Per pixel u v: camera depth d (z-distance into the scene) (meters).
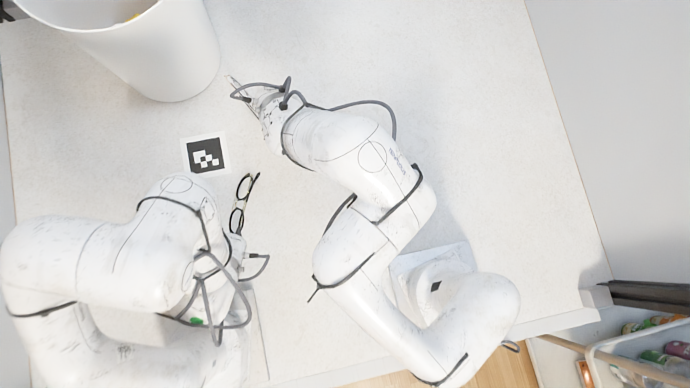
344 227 0.450
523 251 0.825
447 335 0.510
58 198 0.799
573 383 1.434
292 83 0.862
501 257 0.821
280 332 0.776
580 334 1.464
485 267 0.816
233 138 0.836
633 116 0.693
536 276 0.818
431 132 0.859
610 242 0.811
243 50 0.870
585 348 1.128
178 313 0.596
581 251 0.831
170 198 0.416
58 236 0.371
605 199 0.800
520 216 0.837
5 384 0.686
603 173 0.790
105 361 0.485
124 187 0.809
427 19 0.903
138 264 0.366
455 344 0.502
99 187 0.806
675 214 0.653
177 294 0.390
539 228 0.835
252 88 0.856
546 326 0.805
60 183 0.804
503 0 0.920
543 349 1.449
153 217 0.398
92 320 0.499
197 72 0.776
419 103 0.868
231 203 0.813
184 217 0.411
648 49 0.639
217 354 0.623
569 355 1.449
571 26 0.793
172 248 0.384
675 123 0.620
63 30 0.562
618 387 1.100
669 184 0.652
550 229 0.835
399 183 0.433
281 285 0.791
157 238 0.385
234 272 0.651
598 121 0.774
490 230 0.829
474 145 0.858
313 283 0.794
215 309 0.594
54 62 0.845
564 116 0.868
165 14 0.594
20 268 0.364
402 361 0.488
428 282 0.716
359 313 0.450
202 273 0.511
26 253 0.364
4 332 0.706
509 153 0.859
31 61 0.843
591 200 0.840
